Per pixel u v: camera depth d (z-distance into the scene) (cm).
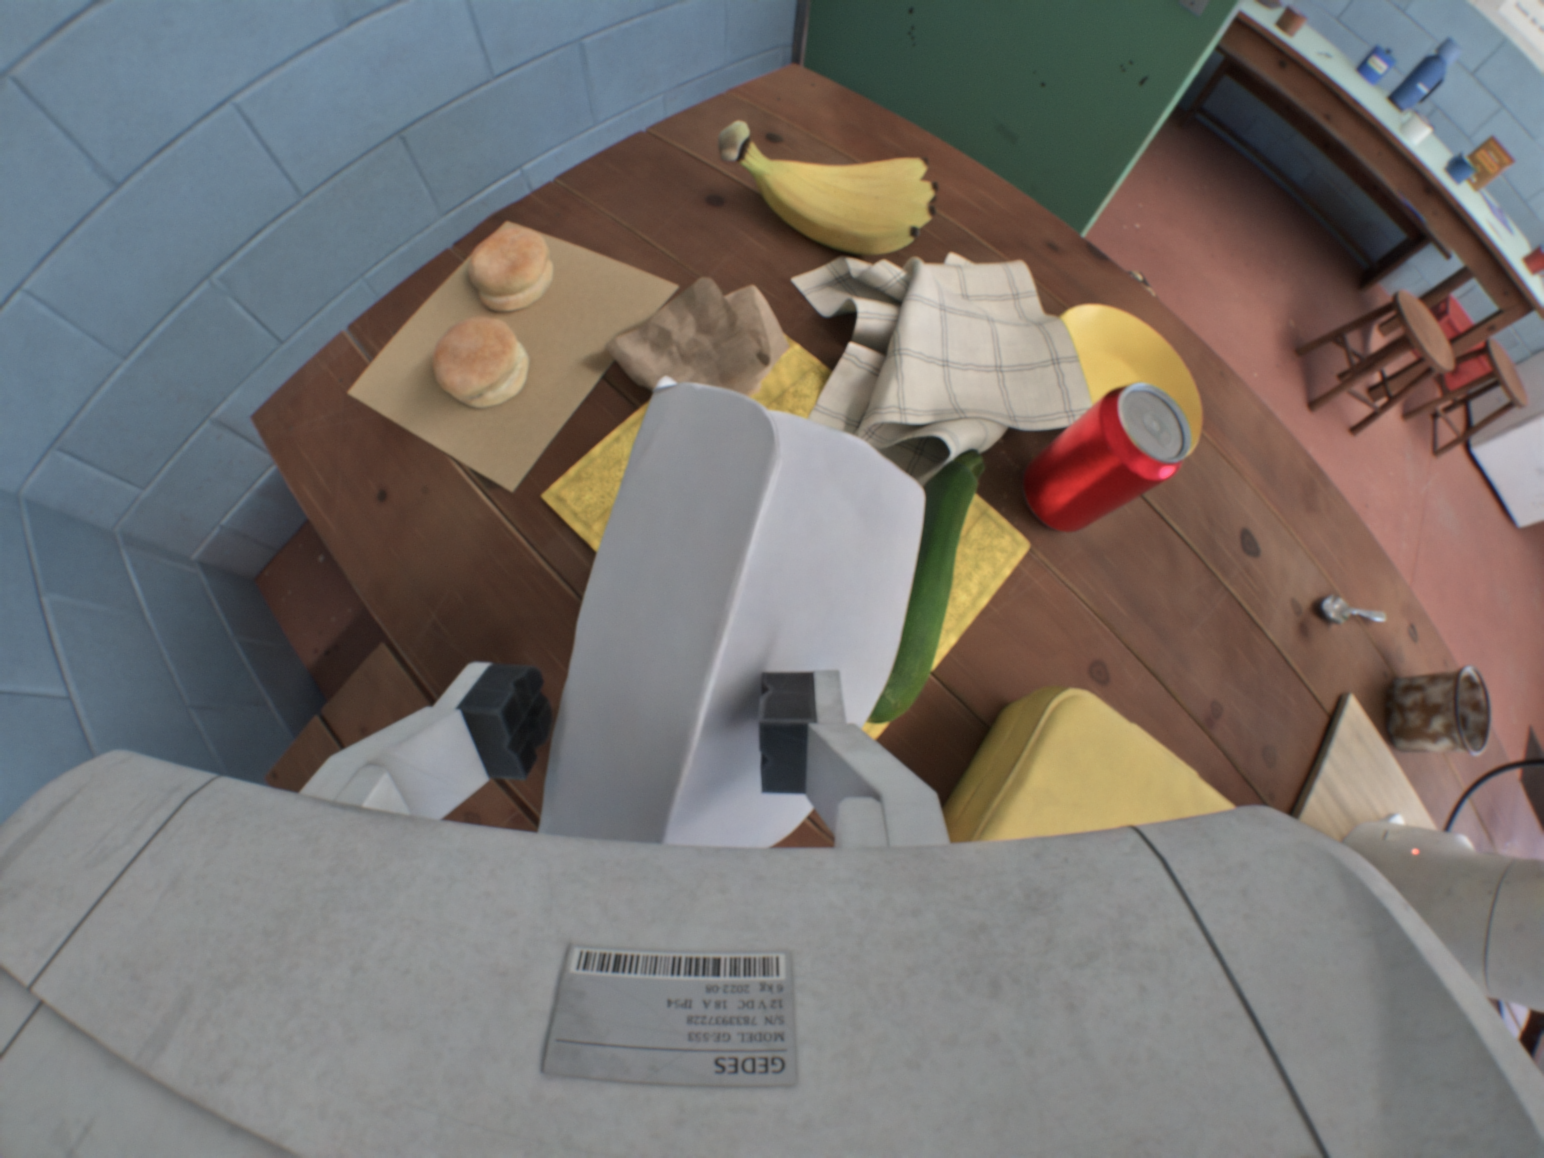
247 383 74.9
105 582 57.5
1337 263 170.0
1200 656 36.6
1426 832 27.8
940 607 31.1
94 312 44.4
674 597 8.0
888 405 36.0
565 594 34.6
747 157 37.9
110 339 48.8
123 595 60.1
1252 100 160.5
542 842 5.5
